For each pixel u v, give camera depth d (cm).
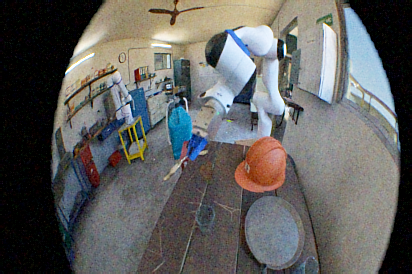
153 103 265.2
